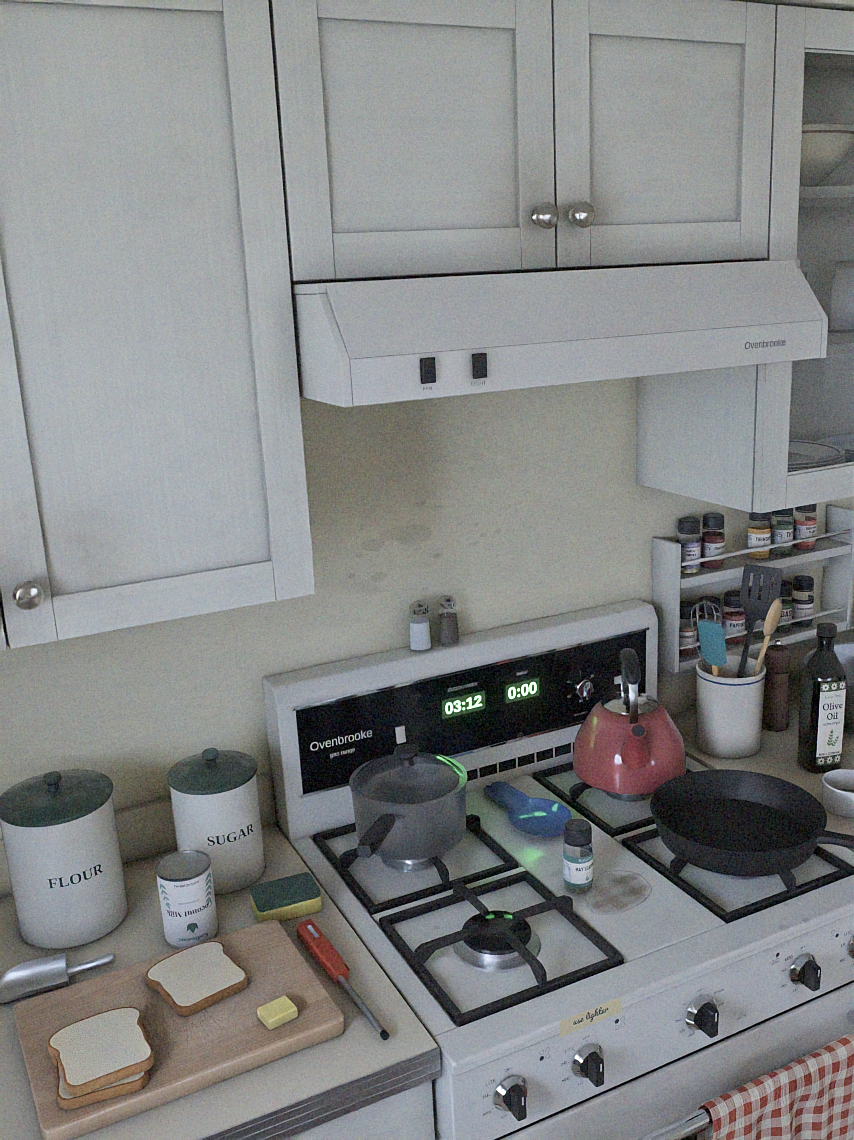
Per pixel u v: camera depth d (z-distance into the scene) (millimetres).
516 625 1936
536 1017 1315
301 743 1724
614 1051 1375
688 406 1834
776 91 1548
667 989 1378
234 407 1305
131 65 1166
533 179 1406
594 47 1411
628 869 1627
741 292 1478
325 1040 1283
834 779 1797
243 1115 1175
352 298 1246
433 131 1338
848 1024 1583
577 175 1434
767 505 1724
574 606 2010
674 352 1411
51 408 1210
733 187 1562
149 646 1659
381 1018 1319
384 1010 1333
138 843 1705
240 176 1238
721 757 1962
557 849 1693
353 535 1772
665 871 1609
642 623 1990
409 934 1507
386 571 1815
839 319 2118
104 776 1551
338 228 1312
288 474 1347
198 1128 1159
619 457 1978
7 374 1174
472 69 1342
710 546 2052
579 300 1368
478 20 1323
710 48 1491
